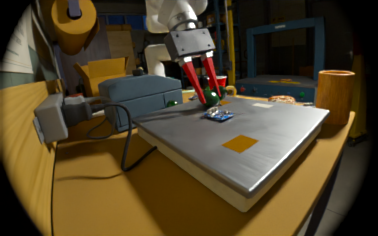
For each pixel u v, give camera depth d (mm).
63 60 2489
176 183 267
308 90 1378
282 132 265
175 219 201
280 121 308
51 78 985
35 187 122
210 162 211
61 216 211
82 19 605
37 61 589
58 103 226
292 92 1499
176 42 374
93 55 2756
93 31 769
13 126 115
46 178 164
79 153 399
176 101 596
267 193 222
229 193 197
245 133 278
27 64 392
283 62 3490
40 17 910
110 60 964
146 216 209
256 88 1798
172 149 271
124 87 479
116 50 3106
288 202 201
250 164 198
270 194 220
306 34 2960
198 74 2672
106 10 4347
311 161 271
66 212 219
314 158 277
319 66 1449
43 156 181
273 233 165
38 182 134
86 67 1217
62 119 218
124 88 480
